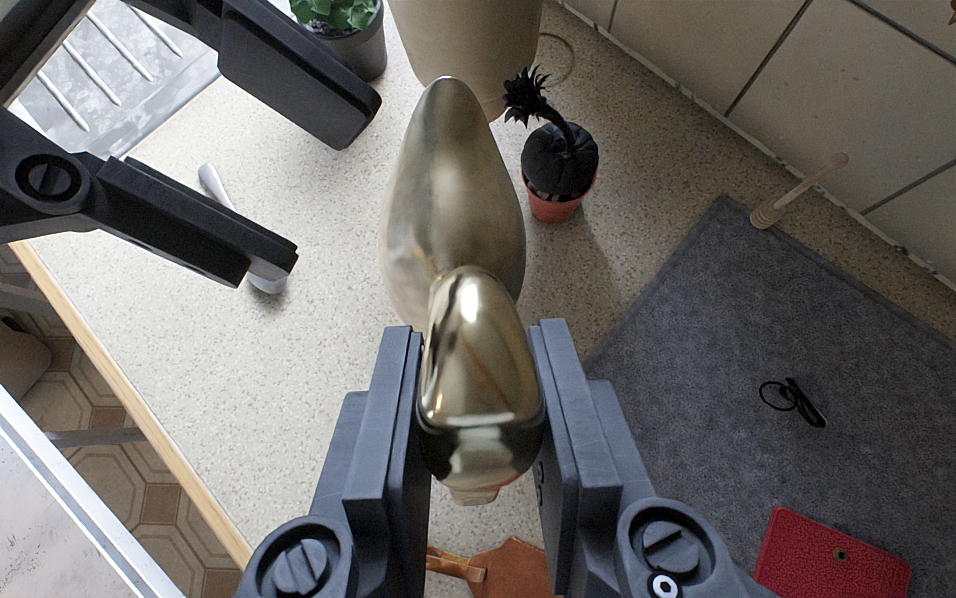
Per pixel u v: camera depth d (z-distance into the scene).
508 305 0.070
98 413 1.372
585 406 0.068
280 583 0.051
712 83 0.435
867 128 0.358
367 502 0.057
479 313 0.066
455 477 0.069
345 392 0.421
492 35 0.281
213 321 0.447
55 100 0.532
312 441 0.412
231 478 0.410
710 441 0.383
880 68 0.322
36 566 0.425
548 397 0.072
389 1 0.282
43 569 0.424
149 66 0.534
